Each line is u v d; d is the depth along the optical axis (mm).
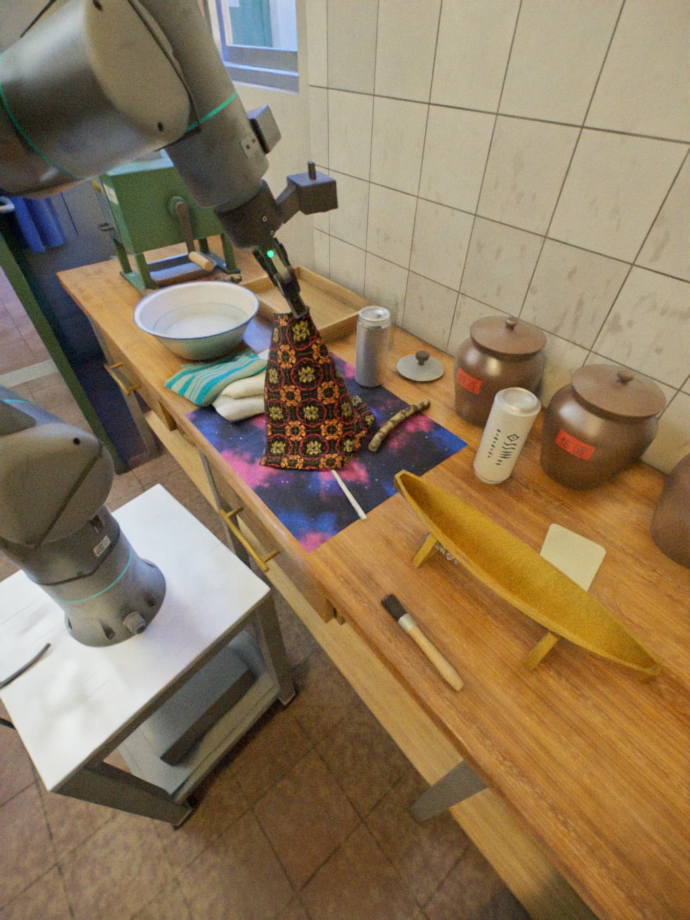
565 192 674
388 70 808
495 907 949
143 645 666
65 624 681
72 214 2017
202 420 840
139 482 1804
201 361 986
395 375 956
